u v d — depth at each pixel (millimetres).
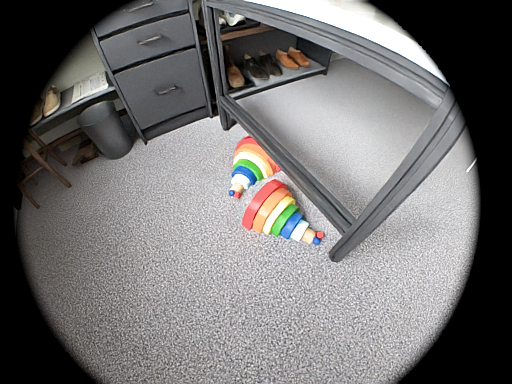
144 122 1087
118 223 903
